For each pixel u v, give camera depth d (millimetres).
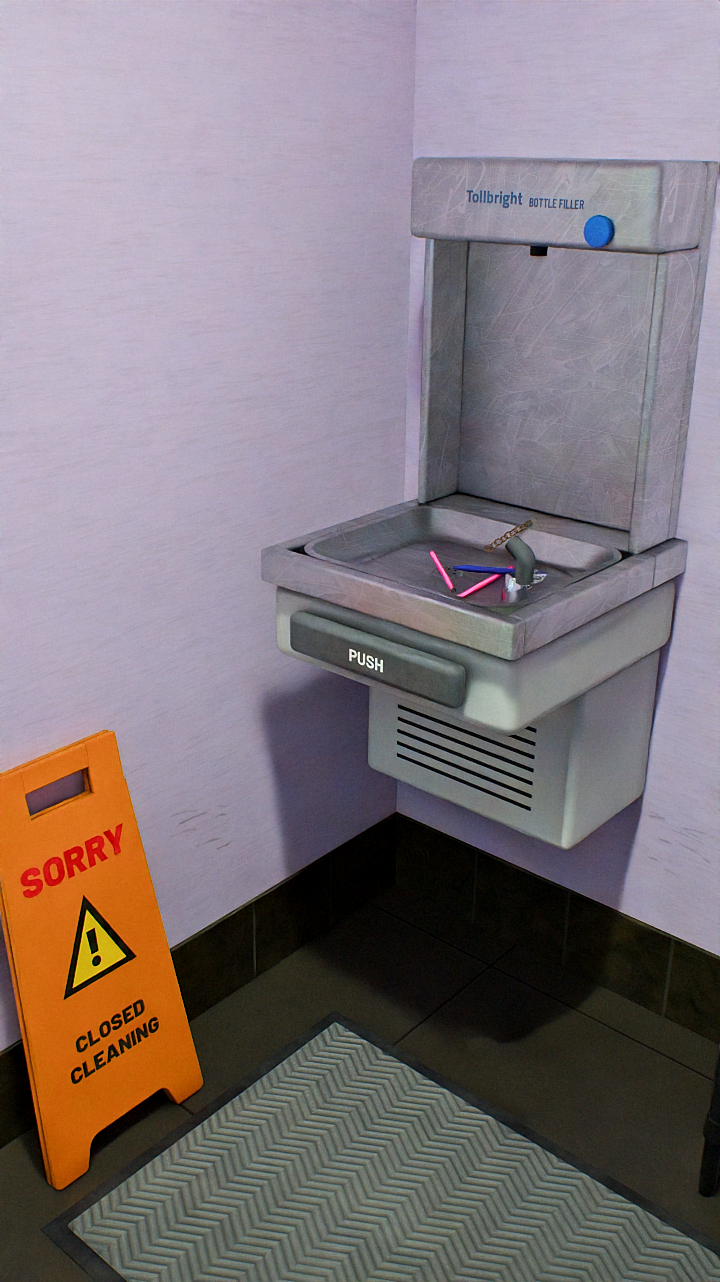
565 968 2168
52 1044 1667
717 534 1737
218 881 2001
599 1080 1912
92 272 1504
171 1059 1832
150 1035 1797
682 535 1774
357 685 2152
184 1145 1771
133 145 1501
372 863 2327
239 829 2007
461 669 1524
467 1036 2003
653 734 1908
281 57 1644
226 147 1612
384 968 2166
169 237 1580
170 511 1707
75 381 1527
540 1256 1600
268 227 1707
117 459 1611
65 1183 1702
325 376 1877
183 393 1668
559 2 1666
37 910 1631
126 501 1641
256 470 1816
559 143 1726
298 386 1837
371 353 1945
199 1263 1586
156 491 1677
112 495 1620
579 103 1688
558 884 2127
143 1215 1656
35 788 1614
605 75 1652
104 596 1656
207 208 1615
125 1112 1773
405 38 1816
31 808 1656
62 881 1658
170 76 1516
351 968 2165
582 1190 1701
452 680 1522
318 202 1768
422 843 2322
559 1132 1811
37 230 1431
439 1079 1907
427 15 1808
